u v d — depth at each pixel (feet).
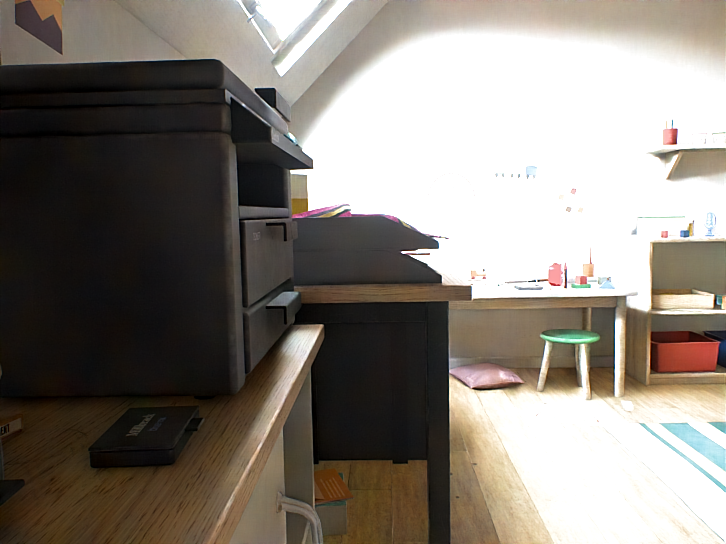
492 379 9.977
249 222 2.248
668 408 8.864
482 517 5.822
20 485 1.268
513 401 9.340
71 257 2.045
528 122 10.938
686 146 10.246
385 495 6.318
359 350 3.942
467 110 10.955
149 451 1.553
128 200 2.021
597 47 10.781
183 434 1.668
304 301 3.626
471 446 7.586
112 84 1.993
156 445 1.555
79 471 1.537
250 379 2.370
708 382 10.024
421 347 3.926
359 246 3.709
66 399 2.157
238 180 3.264
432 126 11.001
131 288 2.048
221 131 2.009
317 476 6.104
